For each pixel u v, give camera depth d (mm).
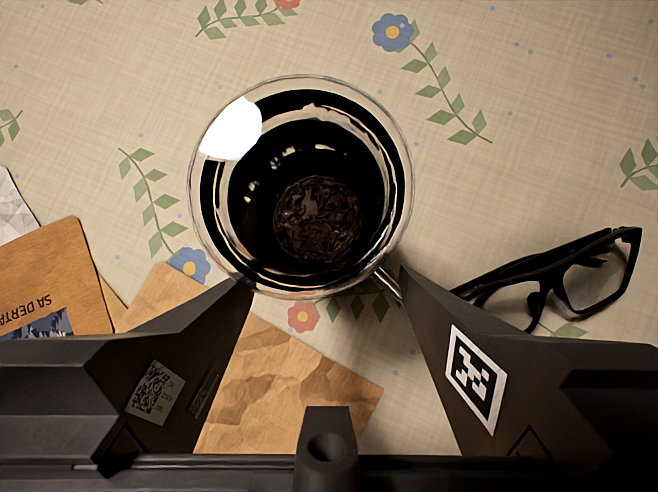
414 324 109
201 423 85
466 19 226
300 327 211
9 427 51
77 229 227
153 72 240
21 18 254
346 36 231
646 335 193
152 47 243
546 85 216
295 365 206
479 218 208
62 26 251
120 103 240
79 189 234
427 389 200
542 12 222
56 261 226
